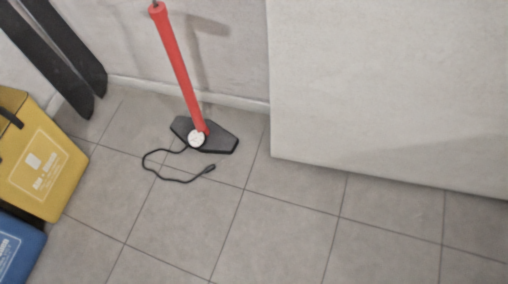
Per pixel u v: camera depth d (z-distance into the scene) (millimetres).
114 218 1052
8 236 909
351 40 503
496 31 375
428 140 625
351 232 800
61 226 1095
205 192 1005
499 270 631
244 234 898
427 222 739
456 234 698
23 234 966
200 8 814
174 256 926
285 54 598
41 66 1032
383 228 774
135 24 988
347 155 813
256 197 945
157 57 1095
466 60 429
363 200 833
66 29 1090
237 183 987
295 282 783
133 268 942
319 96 662
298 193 909
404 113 591
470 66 435
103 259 985
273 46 593
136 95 1315
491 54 404
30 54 989
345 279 743
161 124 1198
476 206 713
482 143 561
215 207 969
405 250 725
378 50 494
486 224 685
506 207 689
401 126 627
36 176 970
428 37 428
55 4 1065
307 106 707
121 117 1276
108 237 1021
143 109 1263
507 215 680
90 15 1041
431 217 741
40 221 1133
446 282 654
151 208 1032
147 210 1032
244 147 1045
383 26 451
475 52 412
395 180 827
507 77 423
